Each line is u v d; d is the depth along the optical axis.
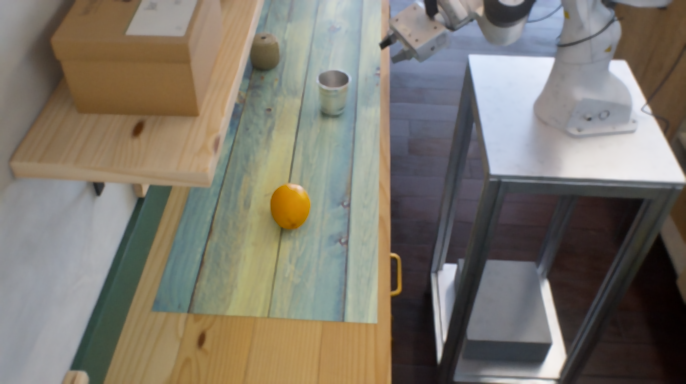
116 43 0.685
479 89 1.475
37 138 0.721
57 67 0.796
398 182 2.630
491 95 1.458
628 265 1.446
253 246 1.160
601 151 1.323
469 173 2.679
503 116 1.402
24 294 0.744
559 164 1.291
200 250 1.151
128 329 1.030
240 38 0.885
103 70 0.712
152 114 0.754
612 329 2.135
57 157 0.699
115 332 0.994
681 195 2.300
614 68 1.550
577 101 1.315
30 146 0.711
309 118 1.436
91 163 0.693
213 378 0.970
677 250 2.252
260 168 1.312
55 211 0.810
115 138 0.724
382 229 1.199
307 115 1.444
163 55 0.694
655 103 2.395
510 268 1.994
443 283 2.073
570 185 1.284
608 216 2.515
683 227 2.285
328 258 1.144
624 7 2.725
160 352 1.001
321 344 1.017
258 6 0.958
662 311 2.192
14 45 0.696
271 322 1.045
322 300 1.077
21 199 0.726
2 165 0.684
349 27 1.728
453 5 1.327
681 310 2.197
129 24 0.712
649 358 2.058
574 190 1.293
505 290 1.932
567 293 2.239
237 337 1.023
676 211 2.333
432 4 1.361
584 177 1.266
